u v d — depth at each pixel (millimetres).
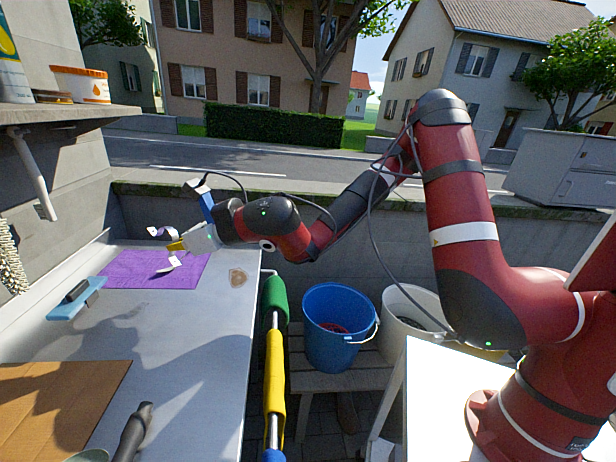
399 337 996
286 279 1274
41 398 448
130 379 497
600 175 1160
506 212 1195
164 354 551
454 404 607
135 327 606
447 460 505
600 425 421
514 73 14636
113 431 419
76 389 467
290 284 1291
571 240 1354
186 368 528
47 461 375
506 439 508
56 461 376
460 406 604
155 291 722
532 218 1229
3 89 457
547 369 457
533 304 389
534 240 1327
